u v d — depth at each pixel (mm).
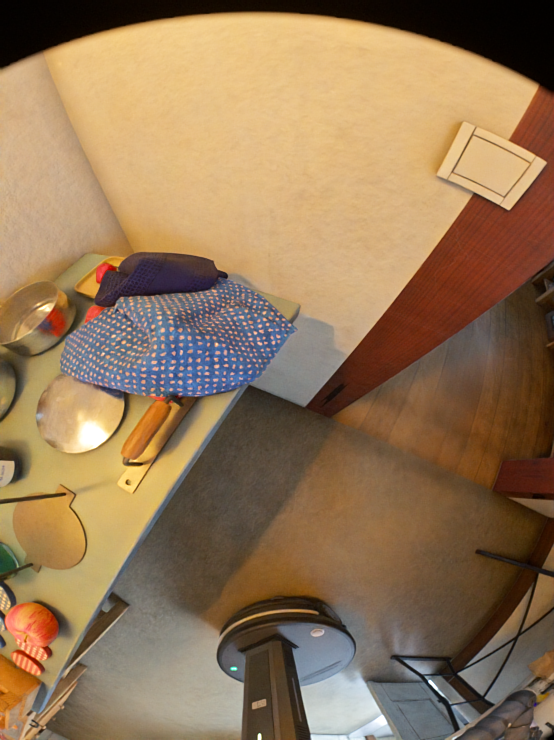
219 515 1043
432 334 379
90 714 552
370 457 1104
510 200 109
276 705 307
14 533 251
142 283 270
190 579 964
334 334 527
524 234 137
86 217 313
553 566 718
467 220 165
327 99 80
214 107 111
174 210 320
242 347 285
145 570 970
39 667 171
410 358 476
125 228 397
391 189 175
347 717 625
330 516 1040
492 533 985
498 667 452
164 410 242
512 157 61
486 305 262
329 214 247
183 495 1064
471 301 272
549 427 1129
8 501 176
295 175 201
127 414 294
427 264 256
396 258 273
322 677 599
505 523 995
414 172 141
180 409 292
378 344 486
